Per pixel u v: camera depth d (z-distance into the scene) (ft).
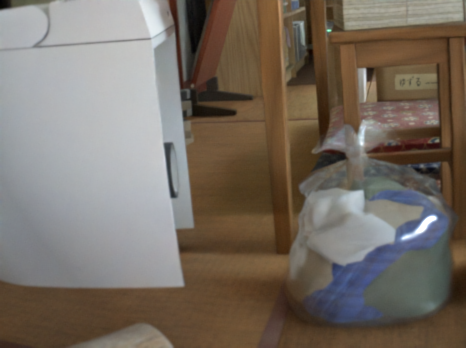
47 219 3.608
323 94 6.760
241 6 10.388
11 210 3.575
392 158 4.226
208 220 4.967
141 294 3.651
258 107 9.550
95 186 3.612
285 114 4.177
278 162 4.180
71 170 3.585
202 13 9.869
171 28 4.612
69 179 3.590
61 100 3.542
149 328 2.689
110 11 3.545
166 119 4.819
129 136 3.602
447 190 4.875
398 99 7.138
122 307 3.465
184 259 4.203
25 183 3.564
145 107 3.597
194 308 3.475
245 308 3.469
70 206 3.612
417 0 4.230
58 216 3.612
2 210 3.569
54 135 3.553
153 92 3.596
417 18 4.238
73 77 3.542
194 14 9.434
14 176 3.551
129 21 3.560
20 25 3.492
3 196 3.558
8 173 3.545
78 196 3.609
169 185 4.093
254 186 5.798
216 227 4.807
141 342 2.570
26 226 3.600
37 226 3.608
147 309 3.451
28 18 3.495
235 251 4.325
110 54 3.558
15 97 3.511
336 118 5.829
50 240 3.631
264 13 4.115
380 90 7.189
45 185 3.578
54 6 3.508
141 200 3.653
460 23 4.141
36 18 3.500
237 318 3.348
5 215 3.575
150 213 3.670
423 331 3.070
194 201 5.444
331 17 14.244
